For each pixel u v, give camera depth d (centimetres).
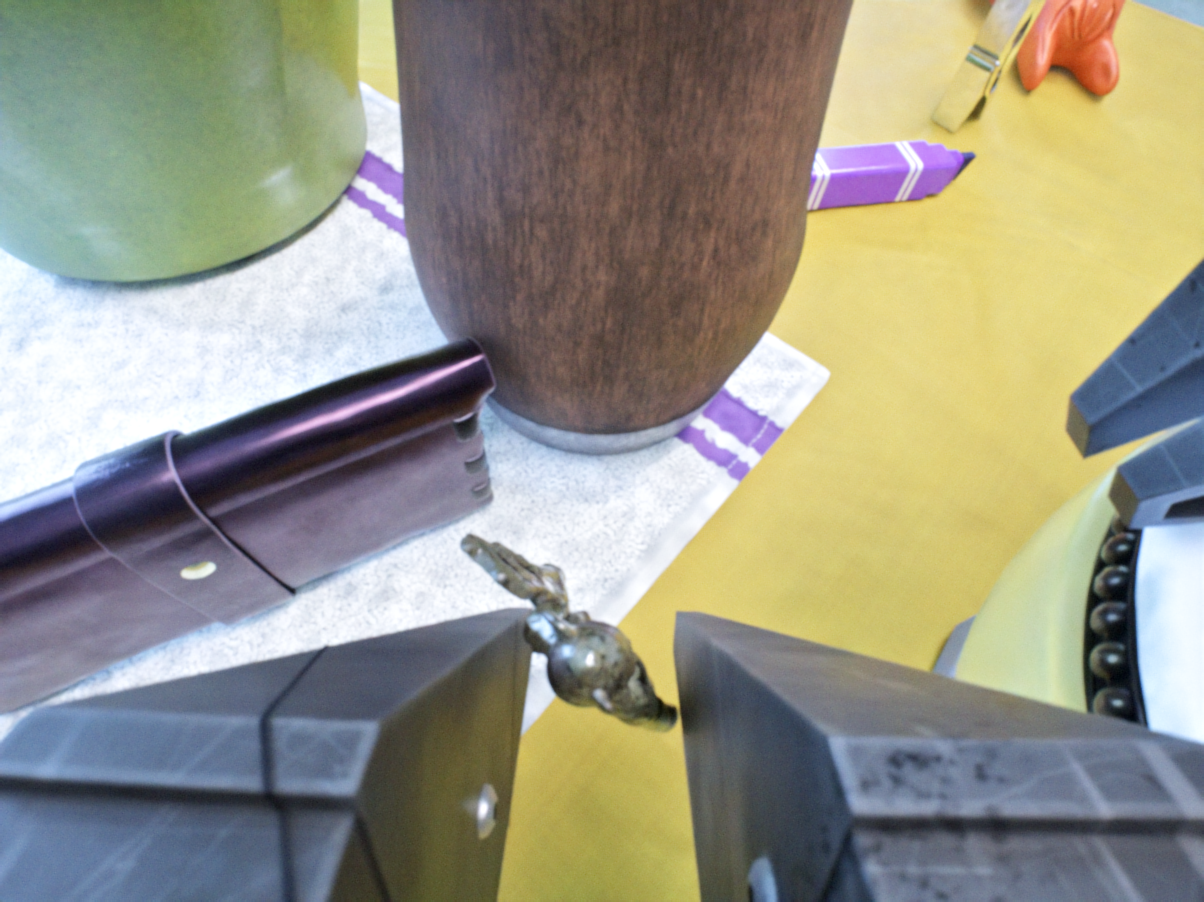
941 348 28.2
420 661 6.5
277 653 20.2
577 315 16.1
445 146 14.3
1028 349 28.4
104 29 18.0
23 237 25.1
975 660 11.6
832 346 28.1
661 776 19.1
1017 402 26.8
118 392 25.3
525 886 17.6
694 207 14.0
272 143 25.1
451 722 6.1
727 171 13.7
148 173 22.8
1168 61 42.6
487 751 8.1
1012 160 35.8
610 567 22.1
